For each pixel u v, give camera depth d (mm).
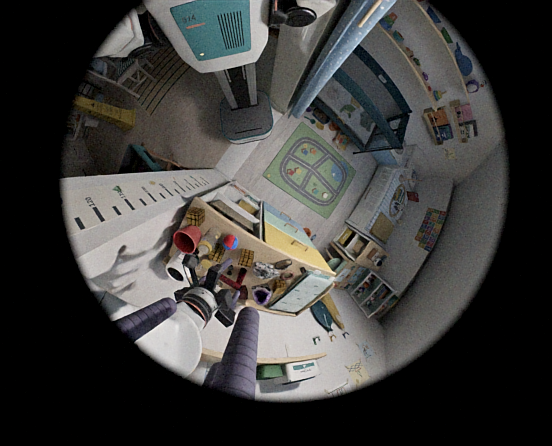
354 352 281
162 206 299
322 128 1405
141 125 946
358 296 1030
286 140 1354
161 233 317
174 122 1073
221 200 704
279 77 774
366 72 885
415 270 753
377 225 1223
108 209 115
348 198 1573
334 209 1541
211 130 1187
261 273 494
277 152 1347
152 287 223
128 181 222
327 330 472
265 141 1313
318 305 686
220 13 119
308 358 184
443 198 868
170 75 957
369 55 692
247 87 712
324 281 532
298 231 1049
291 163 1379
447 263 425
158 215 258
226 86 632
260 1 119
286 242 666
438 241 769
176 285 319
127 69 456
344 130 1270
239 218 663
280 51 528
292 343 320
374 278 1086
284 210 1413
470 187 489
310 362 173
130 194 204
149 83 882
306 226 1484
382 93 961
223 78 547
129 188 211
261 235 592
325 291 544
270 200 1374
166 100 1006
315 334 419
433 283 442
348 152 1518
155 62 840
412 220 1184
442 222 757
